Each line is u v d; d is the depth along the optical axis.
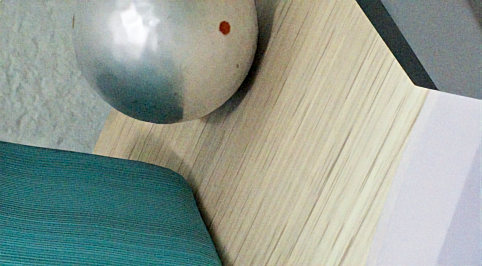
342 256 0.215
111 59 0.271
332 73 0.245
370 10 0.066
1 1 0.403
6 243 0.242
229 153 0.285
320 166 0.236
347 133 0.229
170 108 0.277
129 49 0.268
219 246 0.271
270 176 0.257
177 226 0.269
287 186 0.247
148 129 0.355
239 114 0.288
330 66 0.247
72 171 0.285
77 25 0.278
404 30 0.067
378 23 0.067
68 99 0.419
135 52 0.268
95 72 0.276
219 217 0.277
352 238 0.213
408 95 0.212
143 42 0.267
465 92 0.075
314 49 0.258
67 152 0.293
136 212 0.271
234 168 0.279
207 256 0.259
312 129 0.245
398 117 0.212
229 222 0.270
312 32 0.263
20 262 0.236
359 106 0.229
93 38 0.273
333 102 0.240
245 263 0.254
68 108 0.420
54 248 0.244
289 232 0.239
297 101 0.257
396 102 0.215
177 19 0.267
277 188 0.252
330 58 0.249
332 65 0.247
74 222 0.258
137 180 0.289
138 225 0.264
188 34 0.268
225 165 0.285
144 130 0.359
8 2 0.404
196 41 0.269
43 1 0.406
